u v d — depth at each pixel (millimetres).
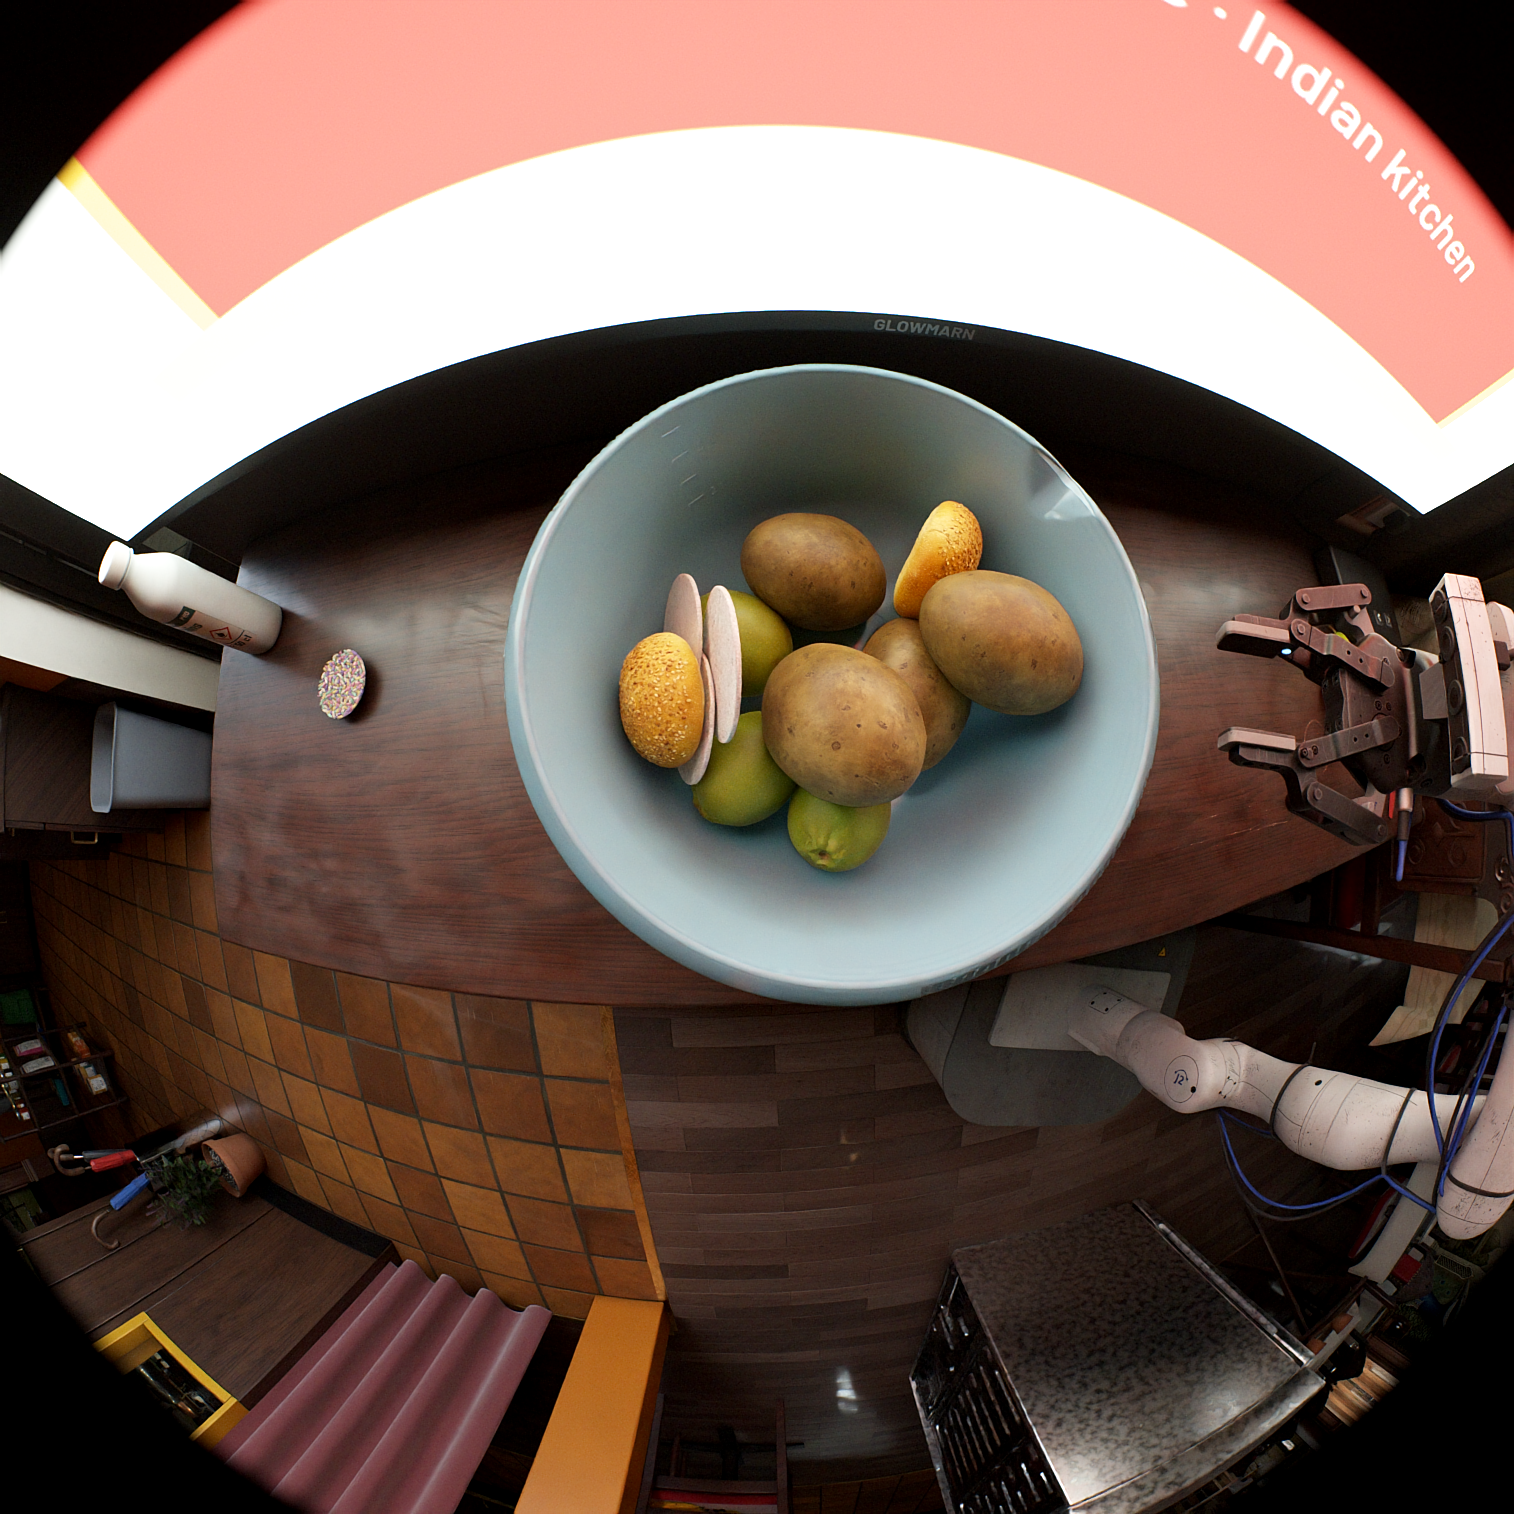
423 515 362
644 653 253
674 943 192
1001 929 200
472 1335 590
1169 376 211
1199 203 87
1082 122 73
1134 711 213
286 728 339
